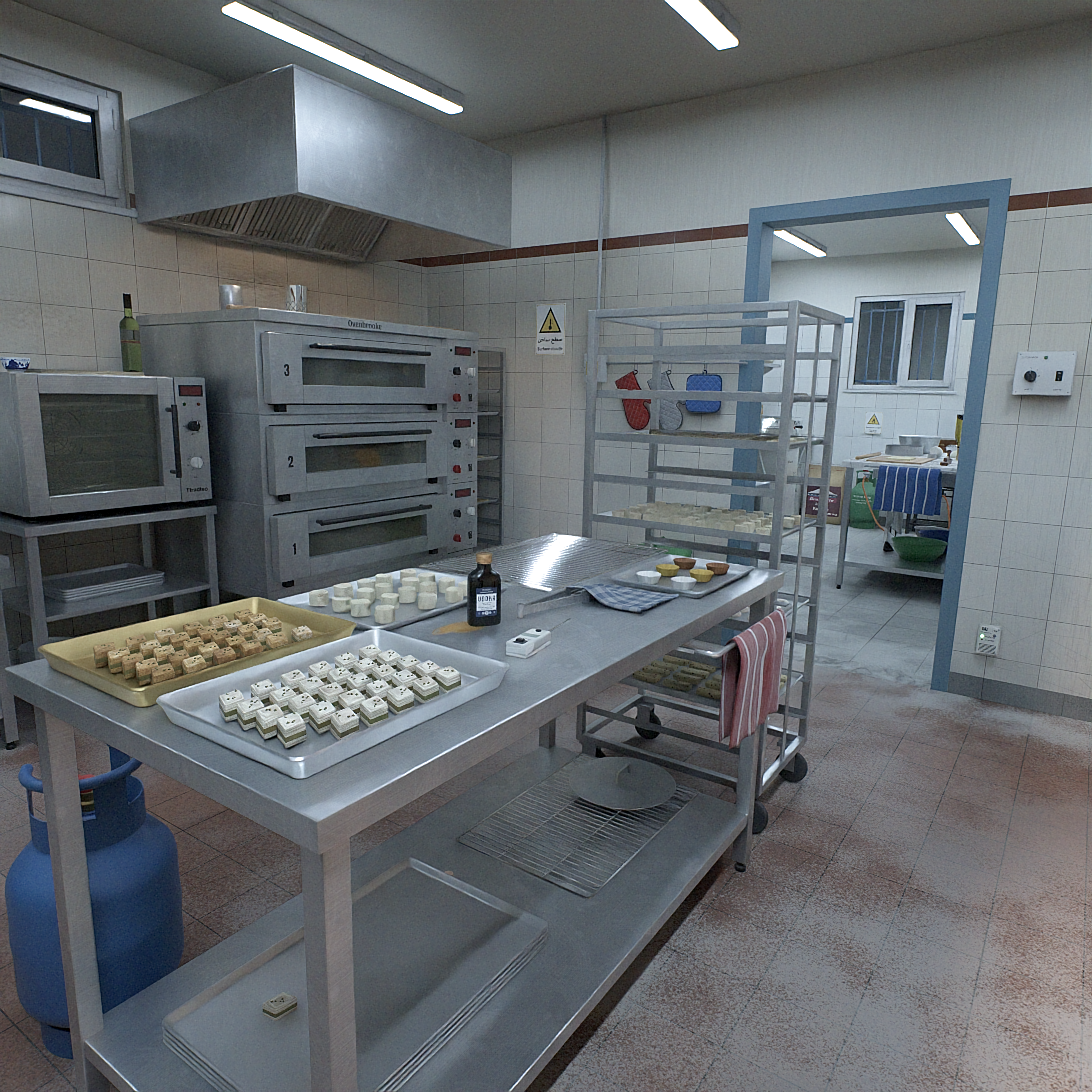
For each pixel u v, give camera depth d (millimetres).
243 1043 1305
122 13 3034
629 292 4128
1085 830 2410
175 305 3610
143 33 3204
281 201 3715
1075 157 2985
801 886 2105
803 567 6045
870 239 7047
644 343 4122
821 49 3220
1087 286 3022
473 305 4727
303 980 1446
